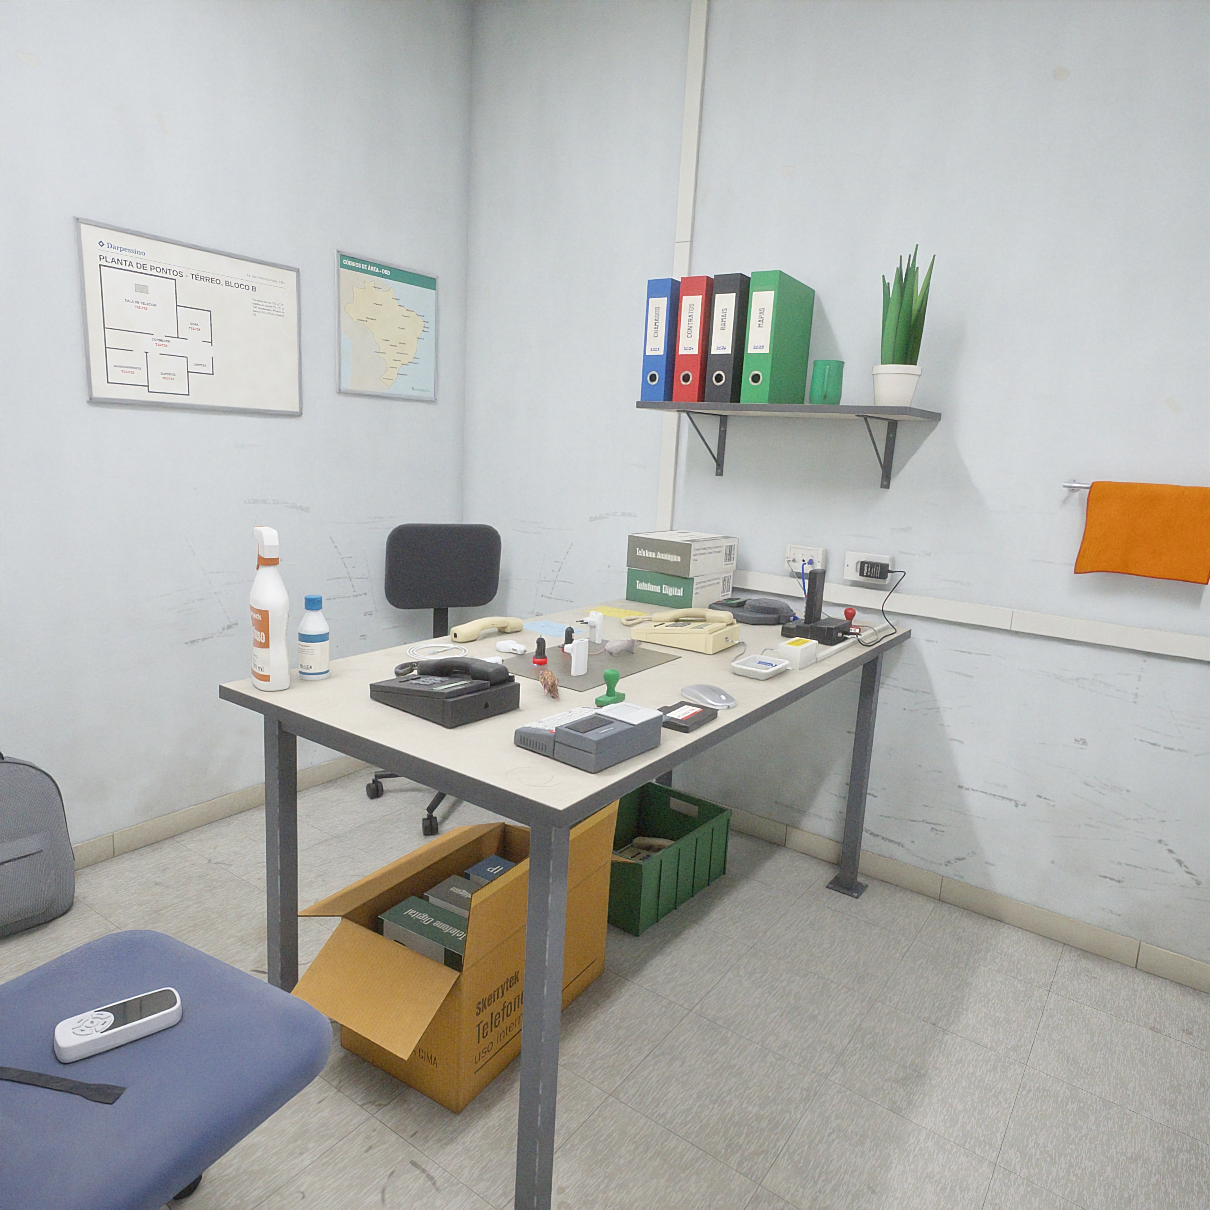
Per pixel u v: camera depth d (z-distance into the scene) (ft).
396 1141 4.764
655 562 7.732
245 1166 4.570
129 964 3.791
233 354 7.793
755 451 8.151
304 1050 3.331
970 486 7.079
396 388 9.360
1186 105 5.998
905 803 7.727
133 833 7.726
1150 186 6.160
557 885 3.763
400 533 9.110
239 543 8.149
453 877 5.938
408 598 9.387
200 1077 3.169
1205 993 6.551
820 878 7.894
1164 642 6.381
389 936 5.393
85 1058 3.252
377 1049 5.261
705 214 8.157
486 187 9.668
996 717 7.184
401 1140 4.772
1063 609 6.795
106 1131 2.926
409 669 5.008
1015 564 6.954
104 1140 2.889
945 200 6.933
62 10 6.401
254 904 6.984
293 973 5.171
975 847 7.419
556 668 5.458
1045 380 6.674
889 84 7.077
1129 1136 5.124
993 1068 5.596
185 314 7.393
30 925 6.507
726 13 7.806
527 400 9.703
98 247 6.777
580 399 9.271
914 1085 5.400
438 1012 4.930
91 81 6.609
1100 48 6.239
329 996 4.910
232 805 8.498
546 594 9.895
